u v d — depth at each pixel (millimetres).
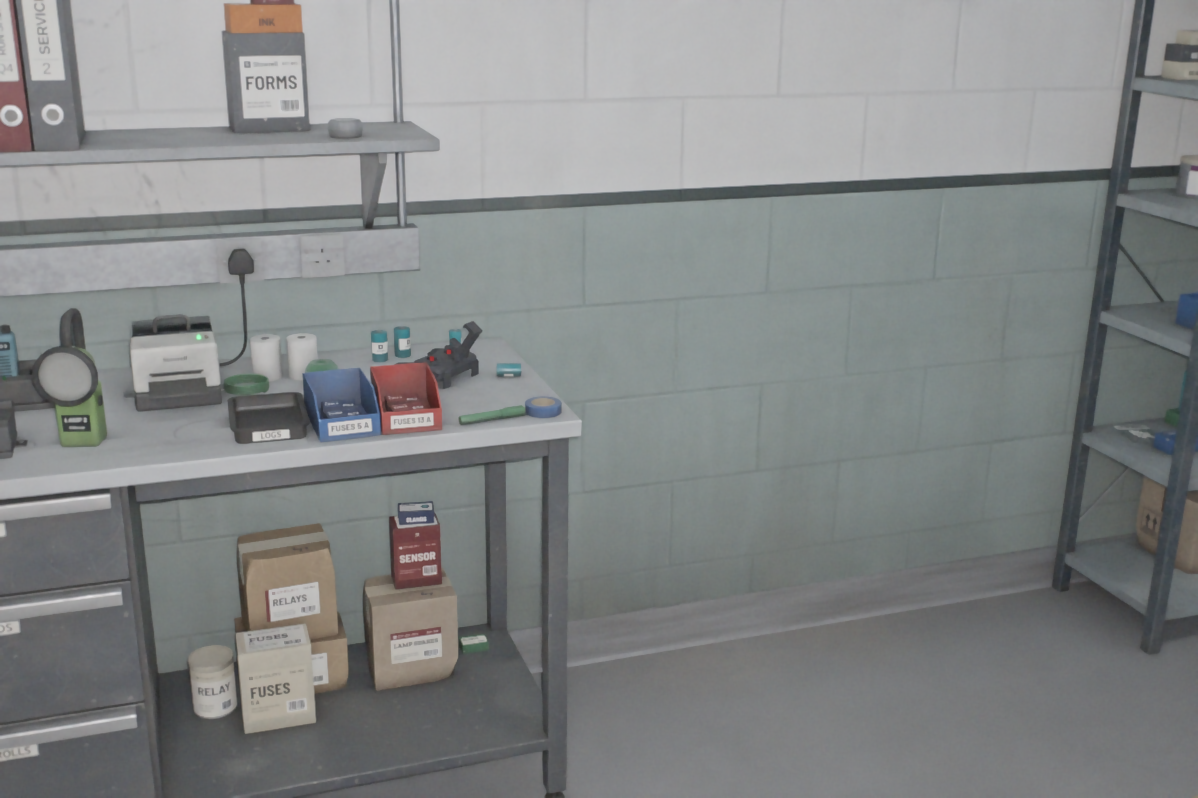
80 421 2166
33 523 2107
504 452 2366
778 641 3291
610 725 2925
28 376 2354
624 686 3080
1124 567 3445
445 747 2563
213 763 2503
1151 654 3254
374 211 2585
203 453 2167
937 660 3213
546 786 2642
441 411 2274
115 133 2402
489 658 2885
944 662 3204
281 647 2567
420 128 2523
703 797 2682
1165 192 3228
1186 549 3399
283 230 2614
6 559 2111
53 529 2121
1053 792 2713
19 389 2335
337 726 2627
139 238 2526
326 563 2676
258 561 2620
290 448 2194
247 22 2376
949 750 2851
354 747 2559
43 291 2462
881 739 2888
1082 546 3564
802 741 2876
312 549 2667
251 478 2226
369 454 2232
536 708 2698
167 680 2781
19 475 2067
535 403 2391
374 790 2689
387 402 2340
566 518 2449
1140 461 3220
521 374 2589
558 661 2544
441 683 2785
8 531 2098
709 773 2760
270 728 2610
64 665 2199
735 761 2802
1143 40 3089
